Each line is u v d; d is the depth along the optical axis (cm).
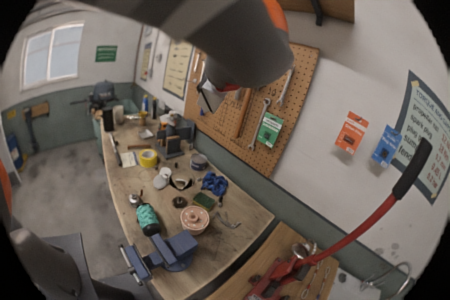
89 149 180.5
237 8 8.0
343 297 25.7
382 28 16.5
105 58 159.9
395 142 23.6
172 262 29.3
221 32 10.0
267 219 65.3
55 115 125.8
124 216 46.4
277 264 42.3
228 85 26.1
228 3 7.2
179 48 102.5
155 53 139.7
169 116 85.5
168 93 126.7
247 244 51.2
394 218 24.1
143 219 42.8
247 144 72.0
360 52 28.7
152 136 104.6
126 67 198.6
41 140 109.8
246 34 10.4
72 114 155.4
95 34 120.9
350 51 31.6
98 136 143.9
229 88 27.6
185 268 36.1
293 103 51.9
